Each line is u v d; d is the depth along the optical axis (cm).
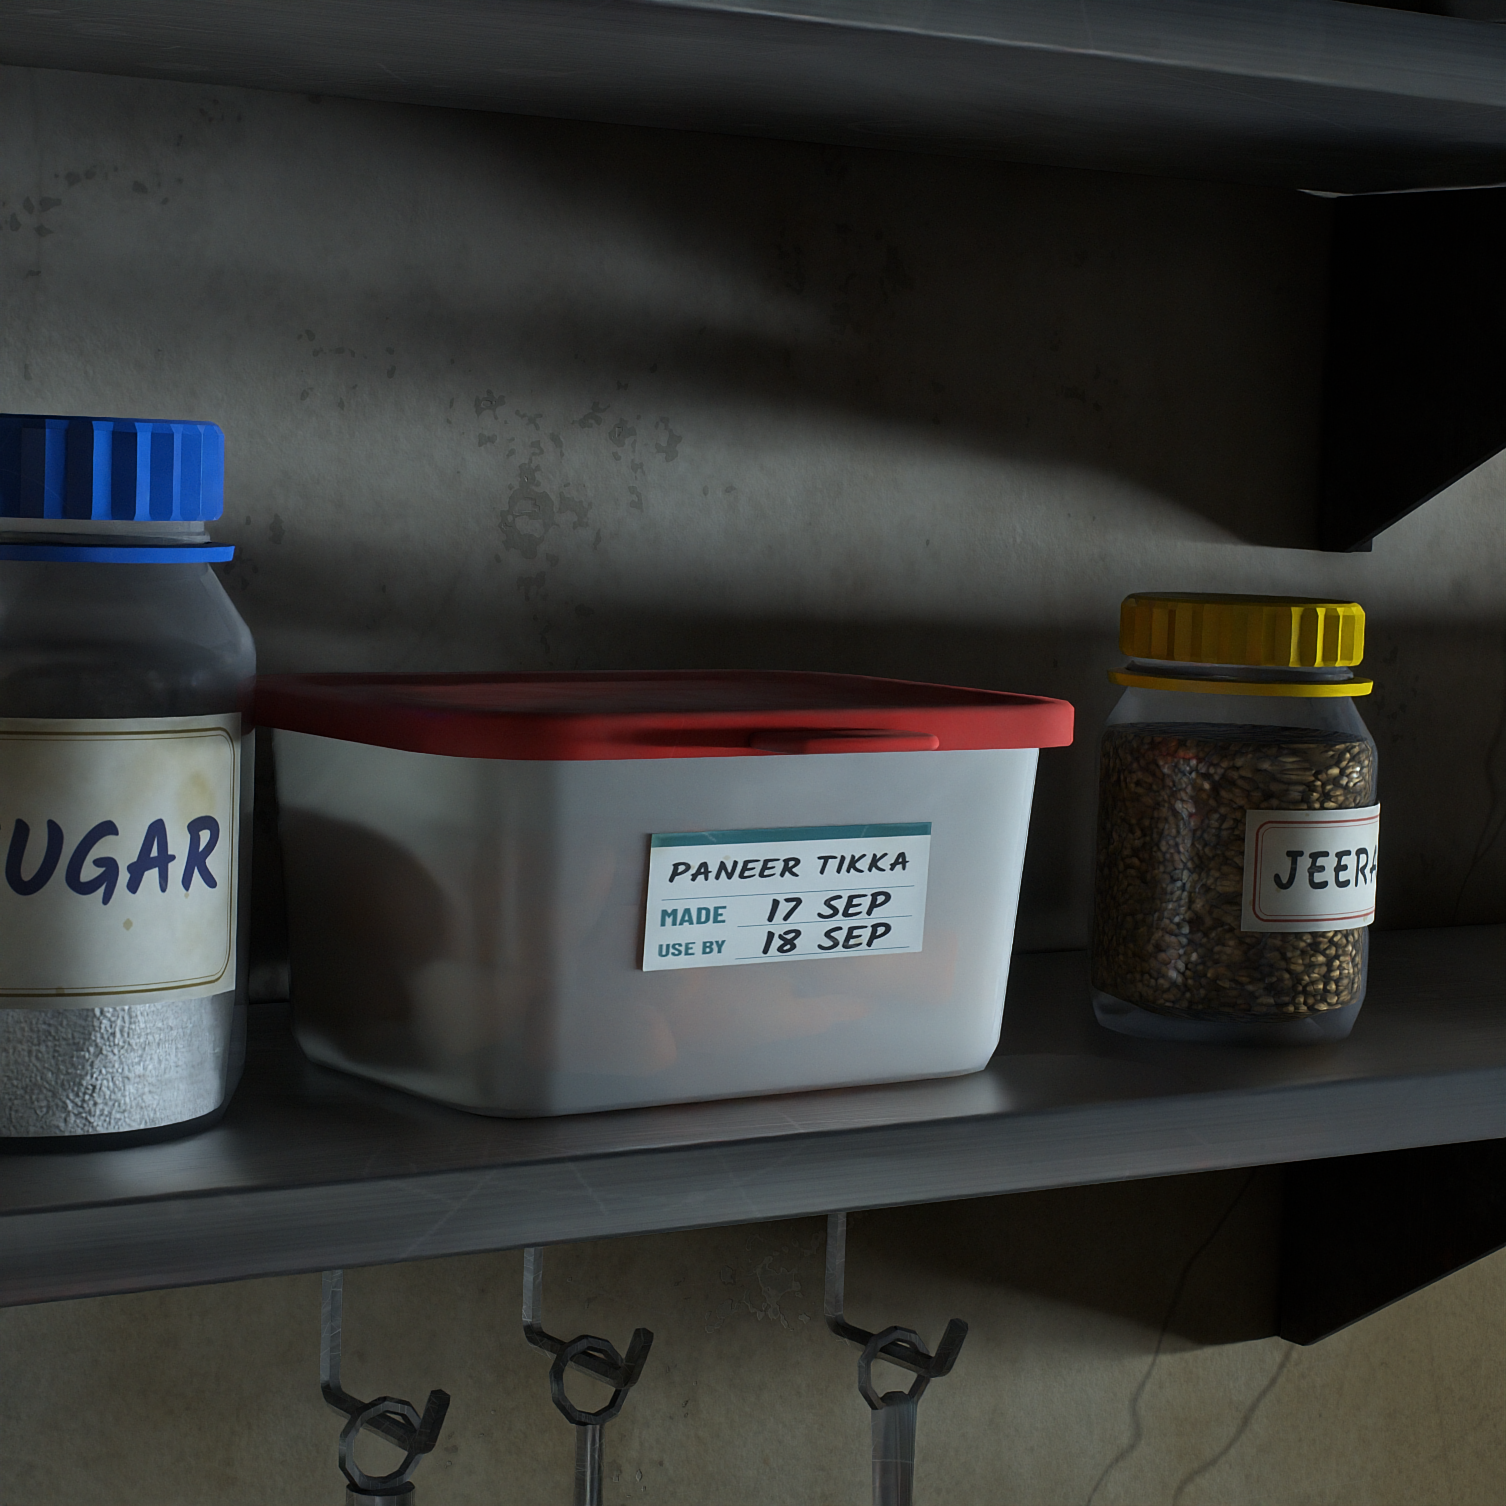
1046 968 117.1
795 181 112.8
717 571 112.5
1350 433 125.0
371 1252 80.7
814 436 114.2
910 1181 89.3
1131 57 86.9
